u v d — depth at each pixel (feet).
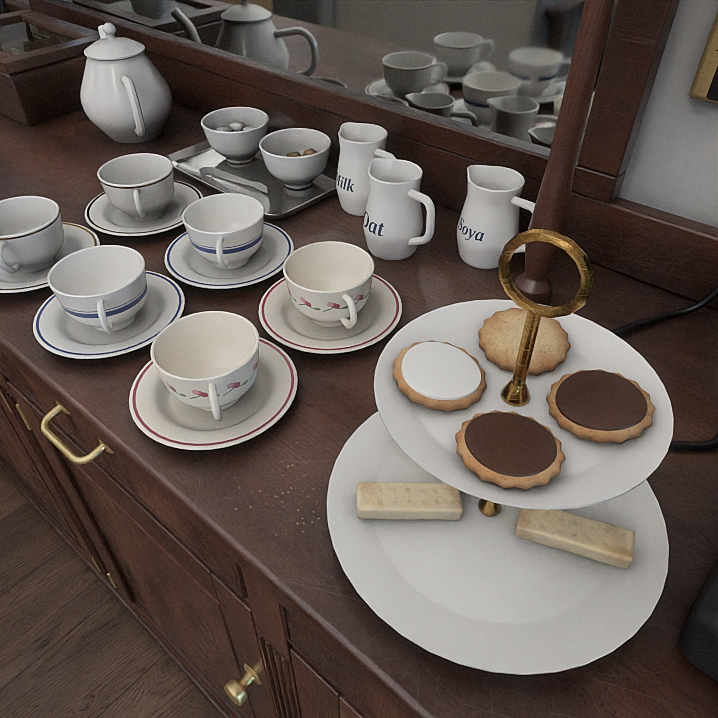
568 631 1.248
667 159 2.161
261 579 1.428
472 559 1.377
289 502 1.540
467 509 1.473
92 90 2.952
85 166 2.954
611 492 1.022
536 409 1.196
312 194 2.725
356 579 1.316
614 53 1.885
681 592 1.363
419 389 1.184
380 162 2.277
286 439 1.692
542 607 1.296
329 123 2.830
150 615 3.790
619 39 1.857
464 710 1.191
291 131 2.791
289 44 2.783
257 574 1.429
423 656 1.264
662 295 2.162
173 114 3.430
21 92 3.206
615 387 1.182
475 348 1.330
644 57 1.837
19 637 4.339
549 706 1.195
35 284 2.161
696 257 2.046
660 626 1.308
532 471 1.033
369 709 1.660
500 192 2.082
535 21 2.027
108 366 1.916
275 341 1.998
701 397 1.797
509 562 1.371
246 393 1.805
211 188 2.731
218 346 1.842
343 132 2.501
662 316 2.039
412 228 2.254
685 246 2.051
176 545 2.212
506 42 2.125
